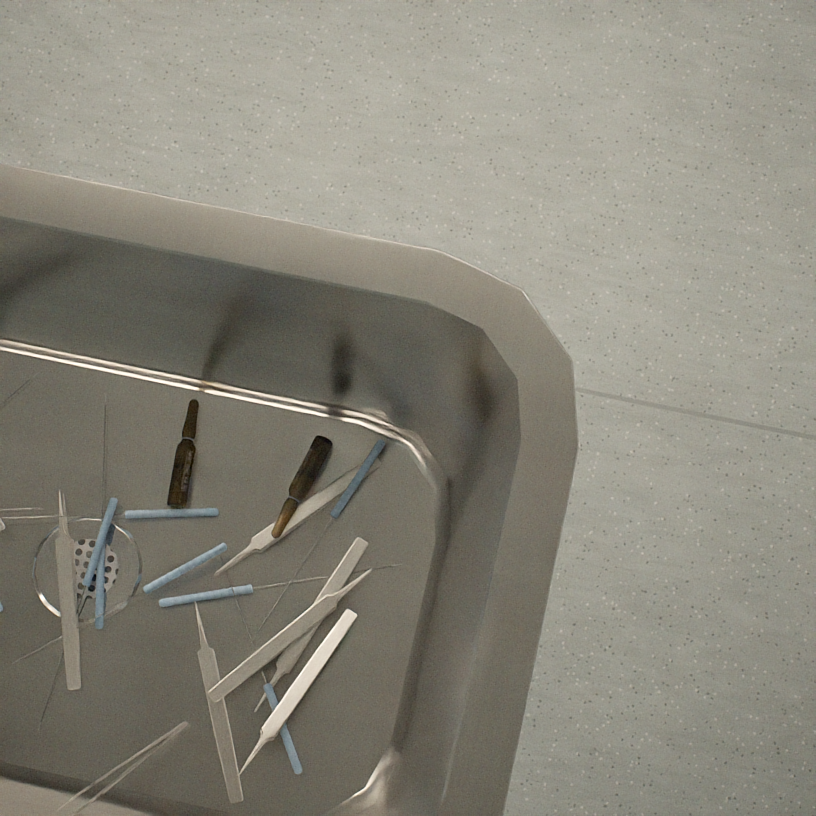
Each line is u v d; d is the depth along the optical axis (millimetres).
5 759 1060
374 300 988
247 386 1105
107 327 1078
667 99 1919
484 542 979
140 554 1087
